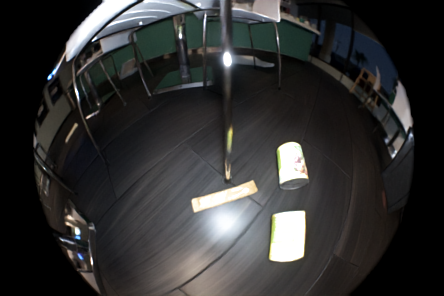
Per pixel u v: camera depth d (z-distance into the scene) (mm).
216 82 659
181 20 358
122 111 534
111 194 256
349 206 220
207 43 1396
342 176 292
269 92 598
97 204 221
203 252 199
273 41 1322
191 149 366
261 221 243
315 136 406
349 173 296
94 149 364
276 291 116
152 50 1301
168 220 240
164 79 691
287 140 389
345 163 324
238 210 261
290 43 1287
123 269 117
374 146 391
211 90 591
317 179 297
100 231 168
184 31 433
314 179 298
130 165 325
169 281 137
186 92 588
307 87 741
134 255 162
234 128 417
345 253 119
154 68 1110
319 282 90
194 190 290
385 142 408
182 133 404
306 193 275
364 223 151
